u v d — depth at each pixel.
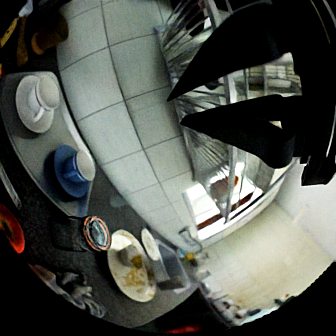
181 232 0.825
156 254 0.452
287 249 0.791
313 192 0.874
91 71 0.312
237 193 1.060
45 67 0.174
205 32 0.170
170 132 0.492
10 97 0.059
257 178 0.449
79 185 0.240
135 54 0.344
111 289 0.084
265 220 1.484
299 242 0.747
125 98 0.389
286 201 1.421
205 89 0.474
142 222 0.588
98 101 0.358
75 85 0.305
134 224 0.476
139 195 0.560
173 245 0.934
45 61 0.169
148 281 0.218
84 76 0.308
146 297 0.122
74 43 0.243
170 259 0.759
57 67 0.241
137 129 0.443
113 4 0.229
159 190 0.588
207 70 0.052
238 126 0.062
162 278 0.310
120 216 0.398
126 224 0.404
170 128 0.486
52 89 0.166
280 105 0.064
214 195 0.412
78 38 0.241
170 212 0.694
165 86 0.420
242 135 0.063
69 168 0.198
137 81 0.382
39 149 0.144
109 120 0.395
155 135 0.475
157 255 0.447
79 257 0.101
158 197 0.606
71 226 0.098
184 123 0.092
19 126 0.091
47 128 0.170
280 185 1.444
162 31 0.337
